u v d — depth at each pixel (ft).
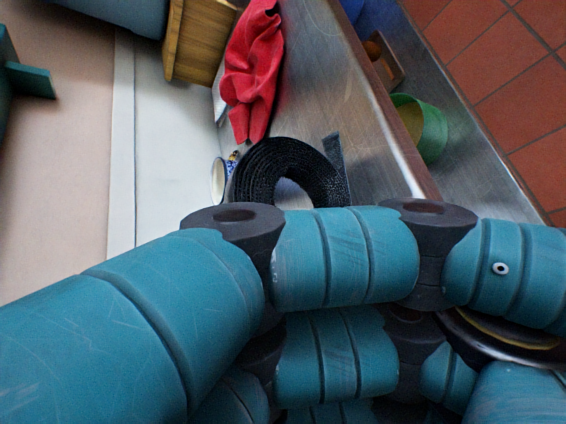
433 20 3.092
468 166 2.159
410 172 0.697
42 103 1.622
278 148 0.744
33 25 1.831
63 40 1.899
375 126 0.787
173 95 2.197
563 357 0.196
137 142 1.831
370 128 0.803
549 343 0.205
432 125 2.127
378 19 2.951
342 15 1.006
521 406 0.167
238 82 1.507
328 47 0.976
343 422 0.278
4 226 1.270
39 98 1.627
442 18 3.003
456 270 0.194
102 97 1.851
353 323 0.250
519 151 2.404
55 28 1.910
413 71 2.582
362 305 0.278
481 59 2.668
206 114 2.292
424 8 3.187
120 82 1.951
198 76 2.215
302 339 0.237
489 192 2.033
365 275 0.190
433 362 0.232
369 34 3.060
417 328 0.246
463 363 0.222
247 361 0.211
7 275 1.198
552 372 0.181
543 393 0.169
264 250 0.180
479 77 2.682
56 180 1.471
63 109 1.672
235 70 1.598
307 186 0.840
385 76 2.853
